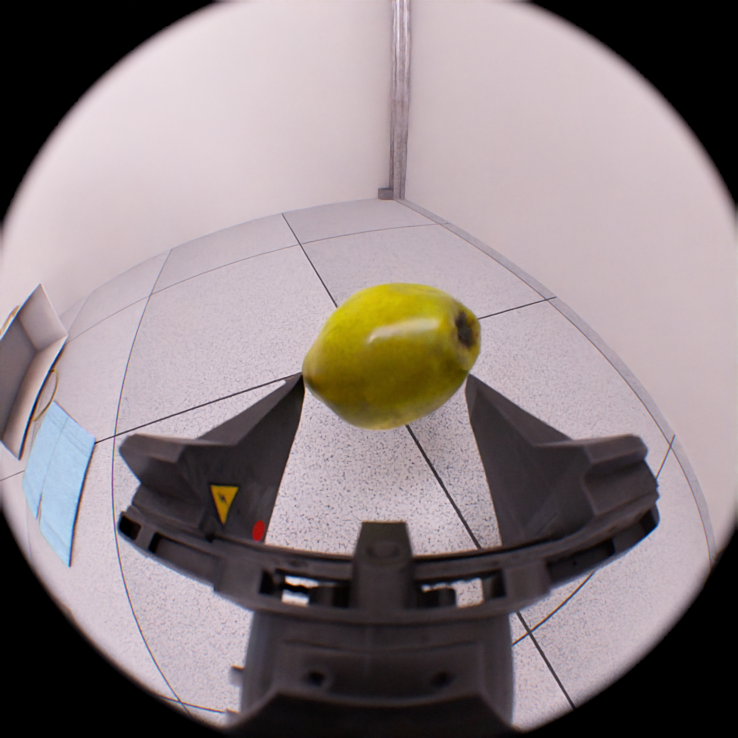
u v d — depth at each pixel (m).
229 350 0.252
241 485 0.076
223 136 0.348
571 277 0.294
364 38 0.252
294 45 0.229
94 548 0.097
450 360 0.086
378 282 0.328
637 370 0.228
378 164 0.536
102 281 0.400
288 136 0.412
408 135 0.472
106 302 0.343
